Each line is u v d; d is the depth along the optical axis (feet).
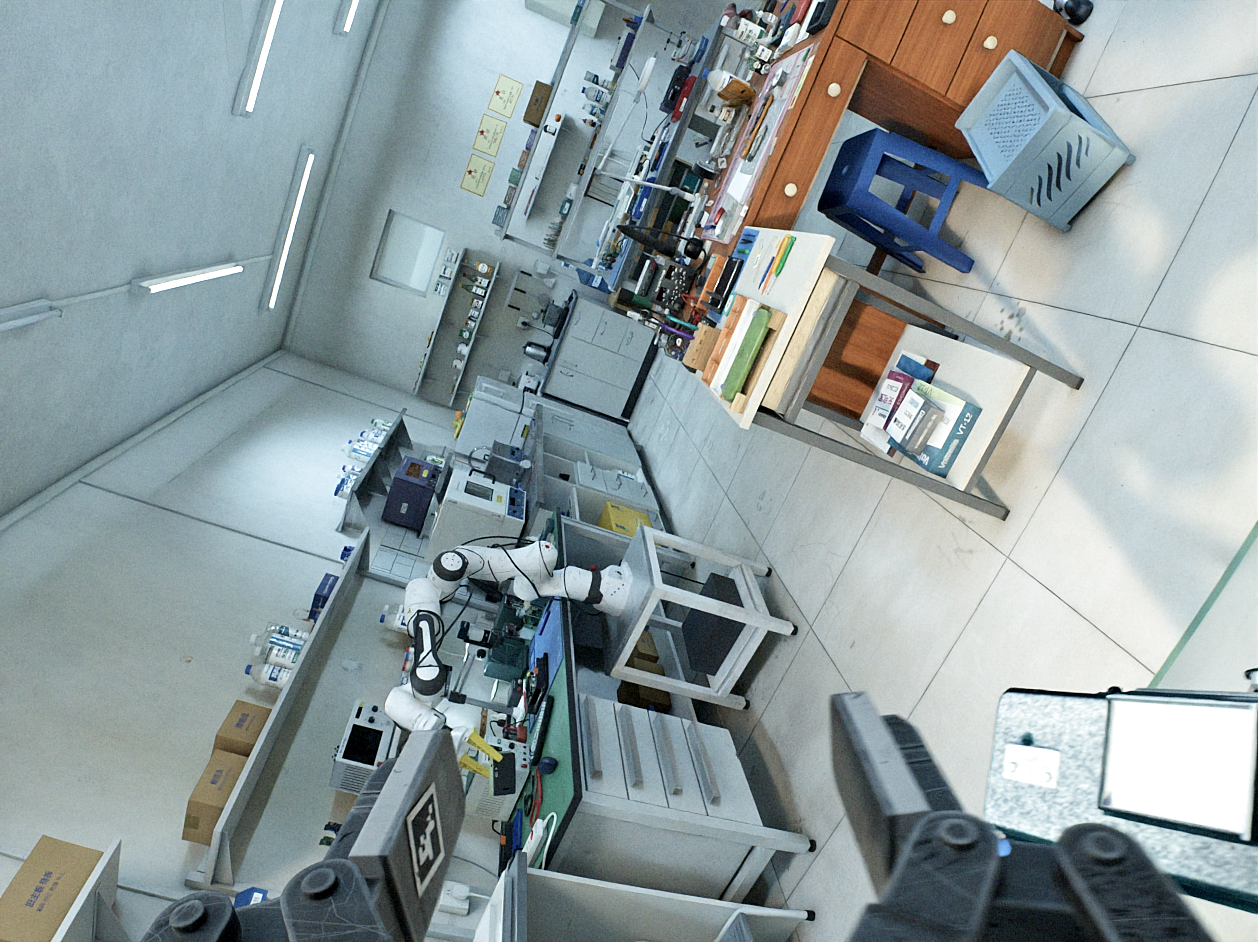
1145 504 4.459
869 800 0.371
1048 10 6.198
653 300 7.659
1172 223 4.864
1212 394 4.212
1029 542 5.325
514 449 15.196
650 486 15.482
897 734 0.417
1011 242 6.629
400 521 13.094
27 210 7.436
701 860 6.527
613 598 8.269
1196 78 4.948
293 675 7.506
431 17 17.362
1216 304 4.350
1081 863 0.285
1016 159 5.496
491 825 7.765
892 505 7.189
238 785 5.980
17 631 7.336
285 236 16.484
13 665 6.919
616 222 18.807
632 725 6.966
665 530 13.353
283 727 7.831
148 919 5.321
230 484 12.143
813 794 6.822
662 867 6.498
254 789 6.929
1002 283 6.586
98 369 10.297
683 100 11.788
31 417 8.900
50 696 6.806
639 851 6.385
